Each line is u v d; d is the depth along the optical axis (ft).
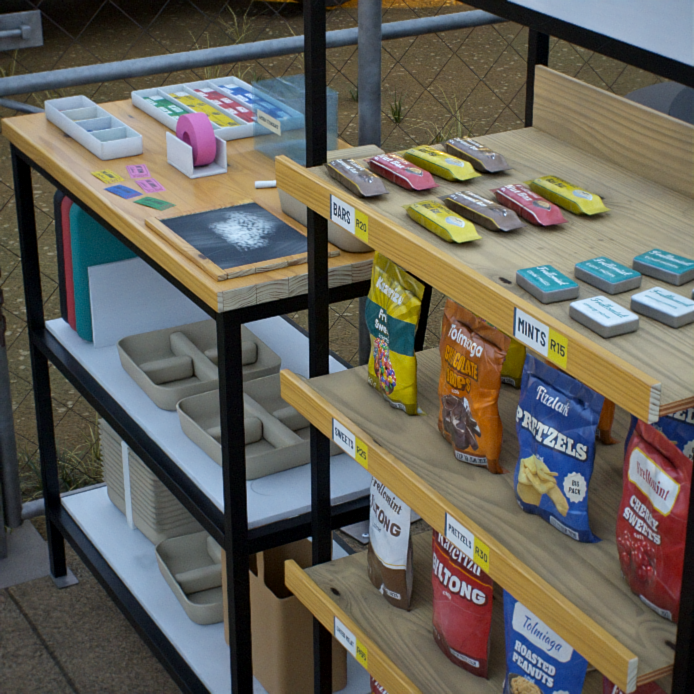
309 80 6.314
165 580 9.124
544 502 5.722
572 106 6.620
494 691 6.383
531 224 5.850
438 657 6.584
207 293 6.901
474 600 6.345
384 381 6.529
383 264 6.555
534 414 5.664
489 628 6.360
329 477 7.064
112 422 8.516
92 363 8.981
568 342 4.829
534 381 5.658
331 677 7.505
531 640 6.008
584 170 6.381
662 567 5.164
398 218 5.912
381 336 6.554
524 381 5.740
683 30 4.327
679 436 5.788
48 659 9.445
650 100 10.230
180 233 7.357
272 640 8.010
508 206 5.961
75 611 9.885
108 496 9.886
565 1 4.751
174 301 9.289
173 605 8.941
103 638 9.631
